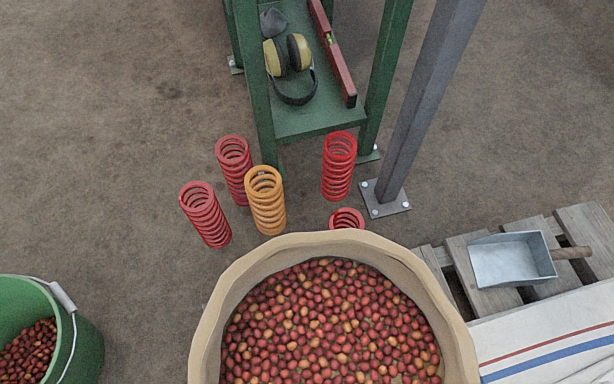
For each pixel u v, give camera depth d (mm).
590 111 1303
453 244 995
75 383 868
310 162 1228
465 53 1404
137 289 1071
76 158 1233
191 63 1386
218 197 1180
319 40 1166
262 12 1168
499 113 1301
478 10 587
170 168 1220
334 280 634
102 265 1098
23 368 971
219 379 577
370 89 990
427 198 1179
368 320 619
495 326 853
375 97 985
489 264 972
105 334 1026
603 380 806
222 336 609
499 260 976
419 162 1228
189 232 1136
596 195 1183
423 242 1124
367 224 1146
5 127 1277
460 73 1368
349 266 642
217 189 1191
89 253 1112
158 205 1170
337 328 601
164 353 1007
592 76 1359
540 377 815
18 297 904
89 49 1410
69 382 838
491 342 841
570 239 1010
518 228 1012
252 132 1272
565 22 1458
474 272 964
